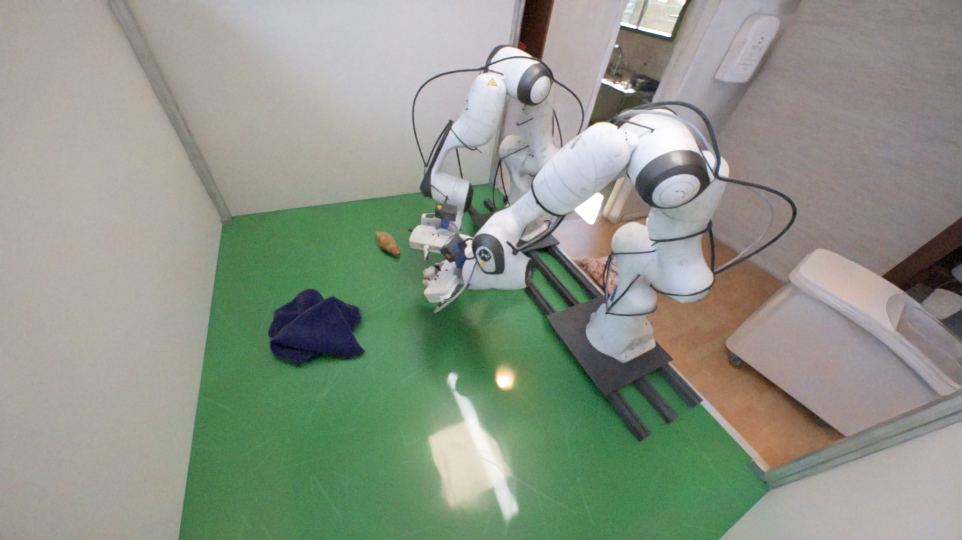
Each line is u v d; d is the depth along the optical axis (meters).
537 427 0.820
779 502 0.669
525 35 1.572
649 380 0.964
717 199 0.583
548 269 1.241
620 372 0.930
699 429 0.871
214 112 1.048
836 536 0.432
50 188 0.496
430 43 1.197
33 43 0.532
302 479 0.678
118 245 0.619
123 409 0.534
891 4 2.024
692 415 0.899
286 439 0.729
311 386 0.824
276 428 0.743
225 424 0.735
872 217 2.284
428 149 1.468
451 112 1.404
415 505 0.670
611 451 0.800
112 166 0.659
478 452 0.759
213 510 0.624
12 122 0.459
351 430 0.760
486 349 0.972
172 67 0.940
